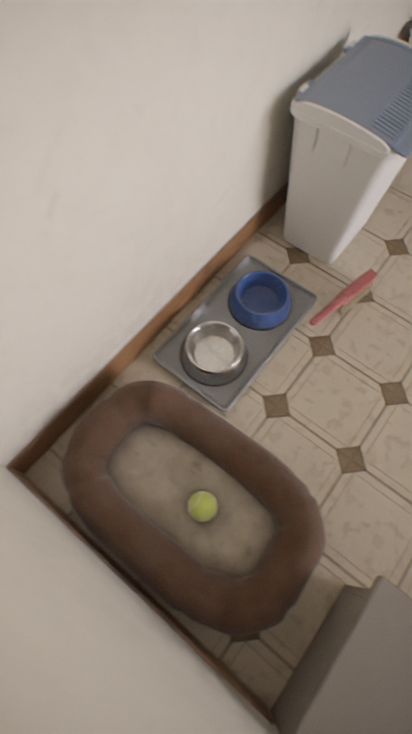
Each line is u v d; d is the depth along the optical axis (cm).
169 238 91.5
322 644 79.7
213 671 73.9
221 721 52.1
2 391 75.4
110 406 95.0
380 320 118.7
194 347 113.5
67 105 51.7
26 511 70.4
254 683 83.1
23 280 63.3
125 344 105.1
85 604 51.0
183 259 103.1
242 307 114.1
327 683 66.8
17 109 46.9
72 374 92.4
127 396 96.0
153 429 101.5
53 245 64.1
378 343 115.6
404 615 70.8
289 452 102.9
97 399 109.1
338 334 116.8
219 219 106.1
